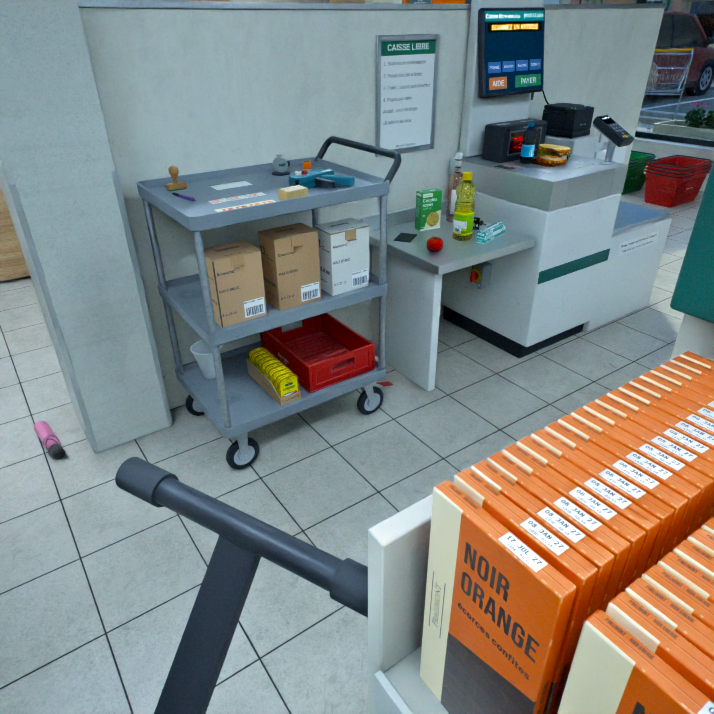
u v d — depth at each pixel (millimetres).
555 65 2850
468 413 2345
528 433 2228
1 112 1564
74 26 1578
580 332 2948
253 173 2090
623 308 3064
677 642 218
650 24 3133
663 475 296
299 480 2010
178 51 1856
